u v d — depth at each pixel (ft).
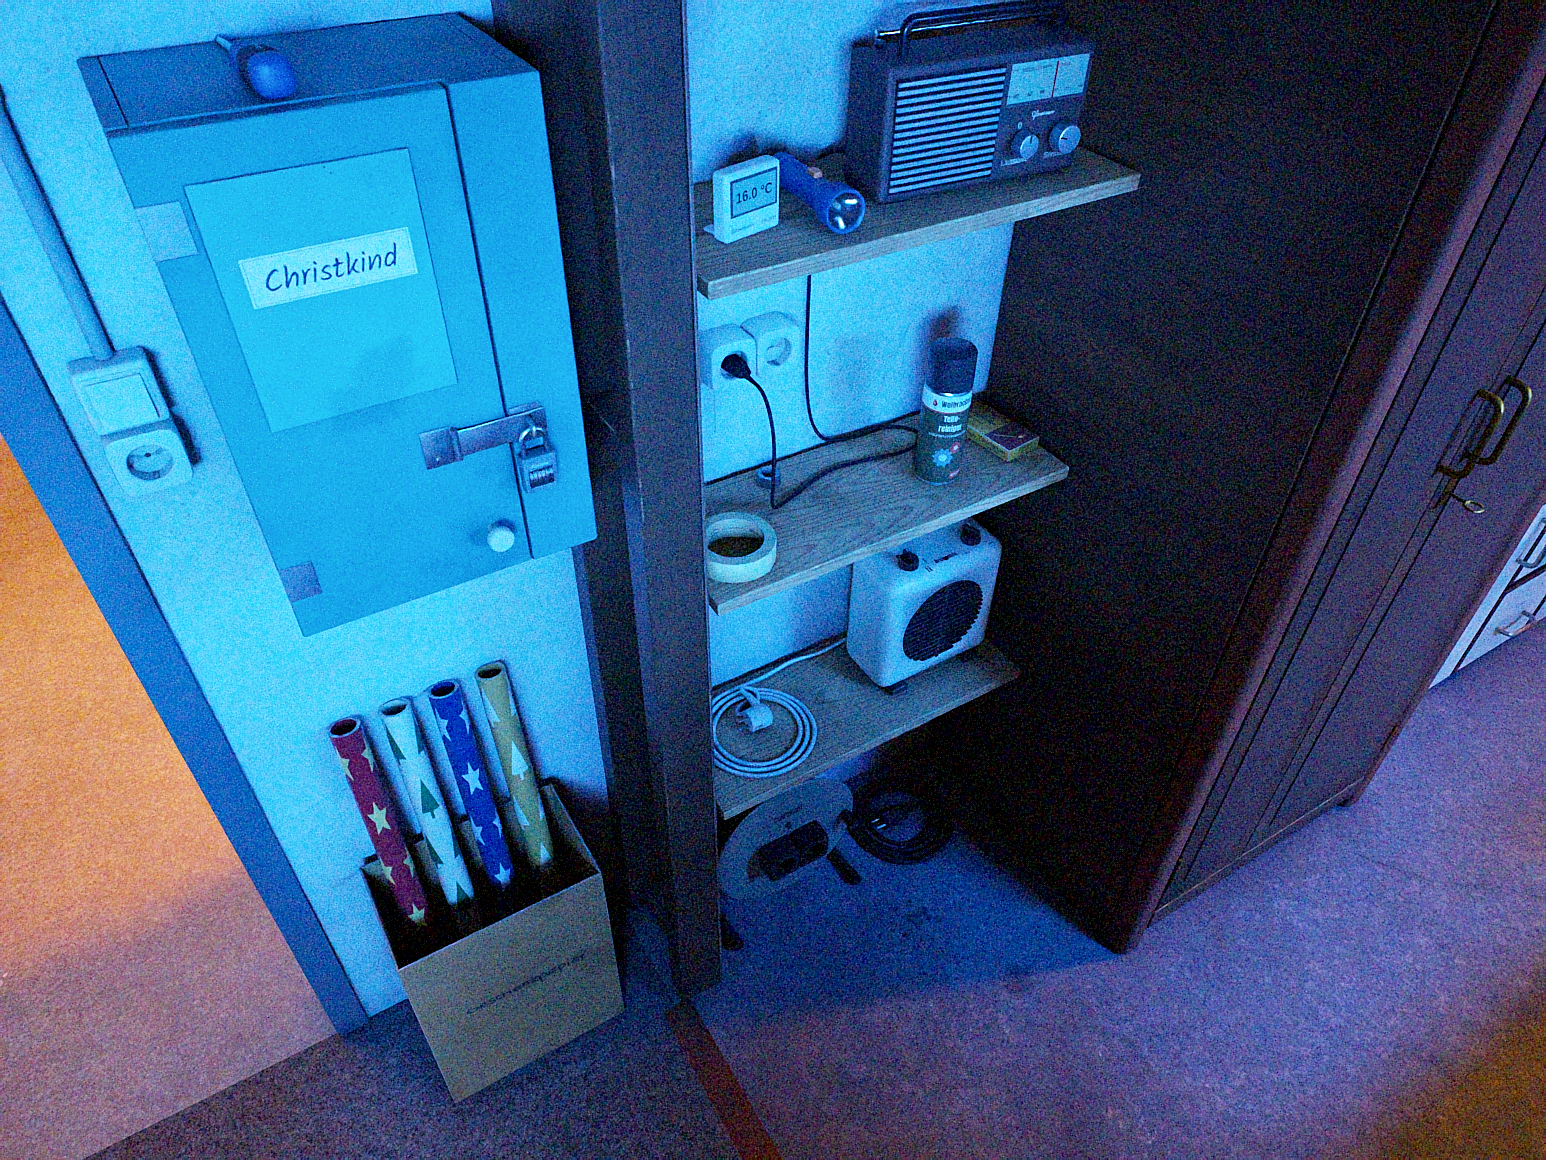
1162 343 4.405
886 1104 5.579
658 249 3.089
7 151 2.775
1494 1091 5.678
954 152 3.746
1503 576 6.788
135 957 6.137
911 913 6.427
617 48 2.690
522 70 2.747
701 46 3.668
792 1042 5.820
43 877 6.523
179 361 3.364
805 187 3.655
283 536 3.135
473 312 3.041
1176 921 6.414
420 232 2.821
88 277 3.096
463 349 3.092
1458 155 3.183
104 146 2.933
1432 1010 6.014
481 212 2.885
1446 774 7.295
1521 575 6.999
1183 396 4.405
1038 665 5.934
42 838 6.735
